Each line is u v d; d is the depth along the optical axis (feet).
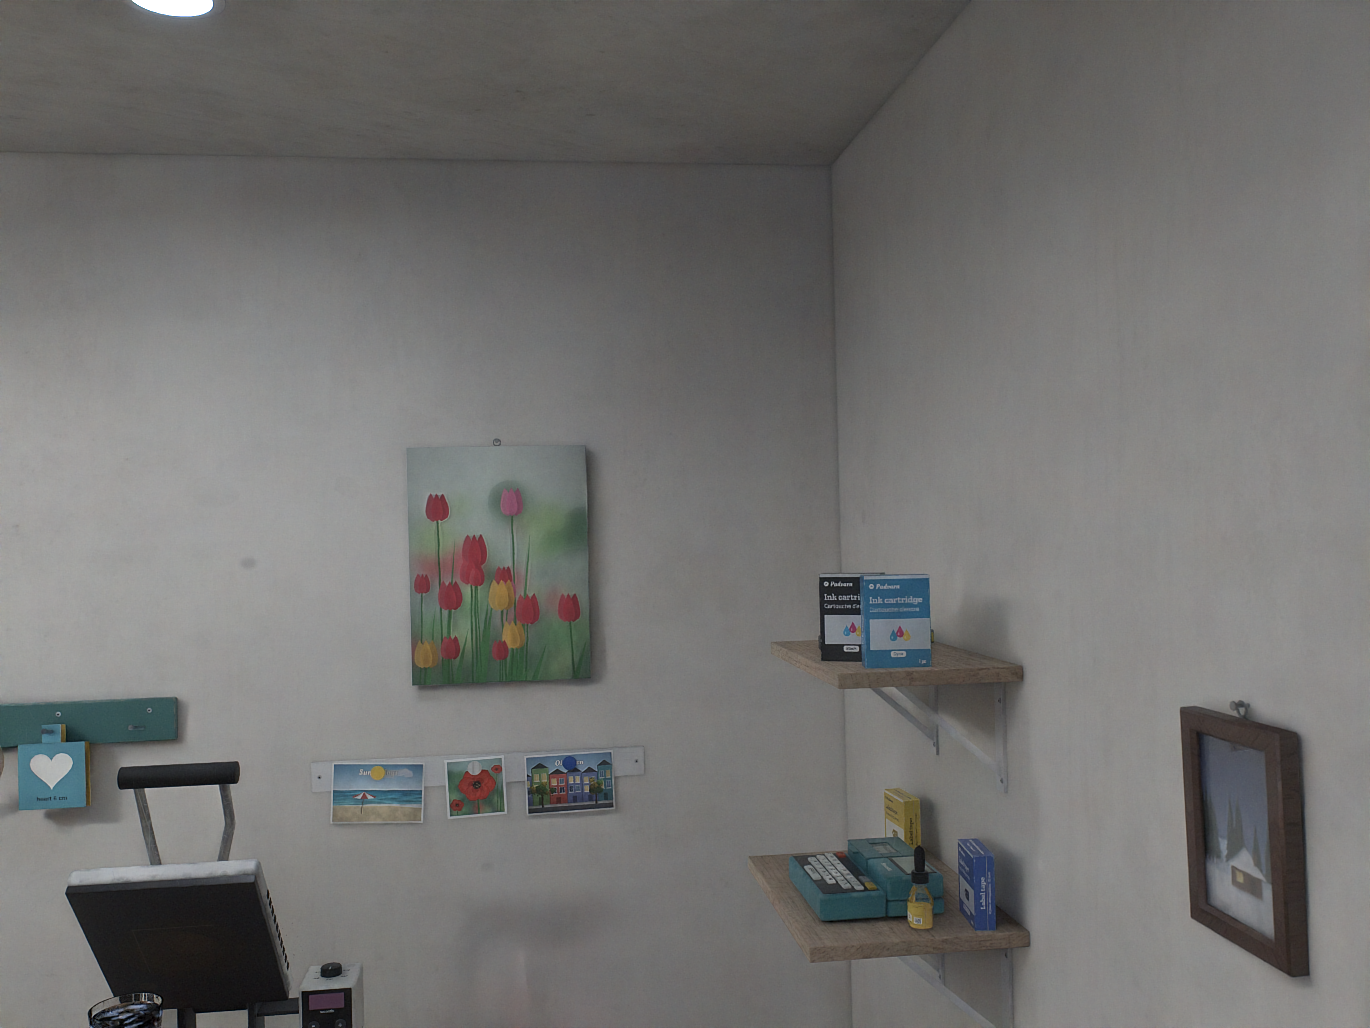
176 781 5.117
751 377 6.755
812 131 6.208
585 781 6.590
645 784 6.657
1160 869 3.418
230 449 6.369
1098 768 3.777
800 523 6.788
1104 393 3.681
